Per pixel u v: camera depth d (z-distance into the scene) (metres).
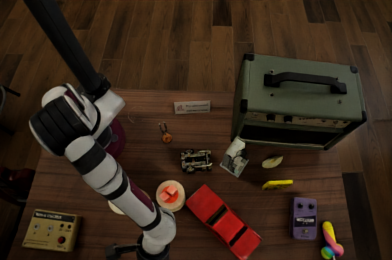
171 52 2.005
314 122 0.725
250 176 0.841
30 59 1.893
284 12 2.305
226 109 0.964
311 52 2.088
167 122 0.923
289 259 0.711
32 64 1.871
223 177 0.835
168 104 0.960
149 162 0.845
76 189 0.778
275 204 0.796
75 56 0.613
